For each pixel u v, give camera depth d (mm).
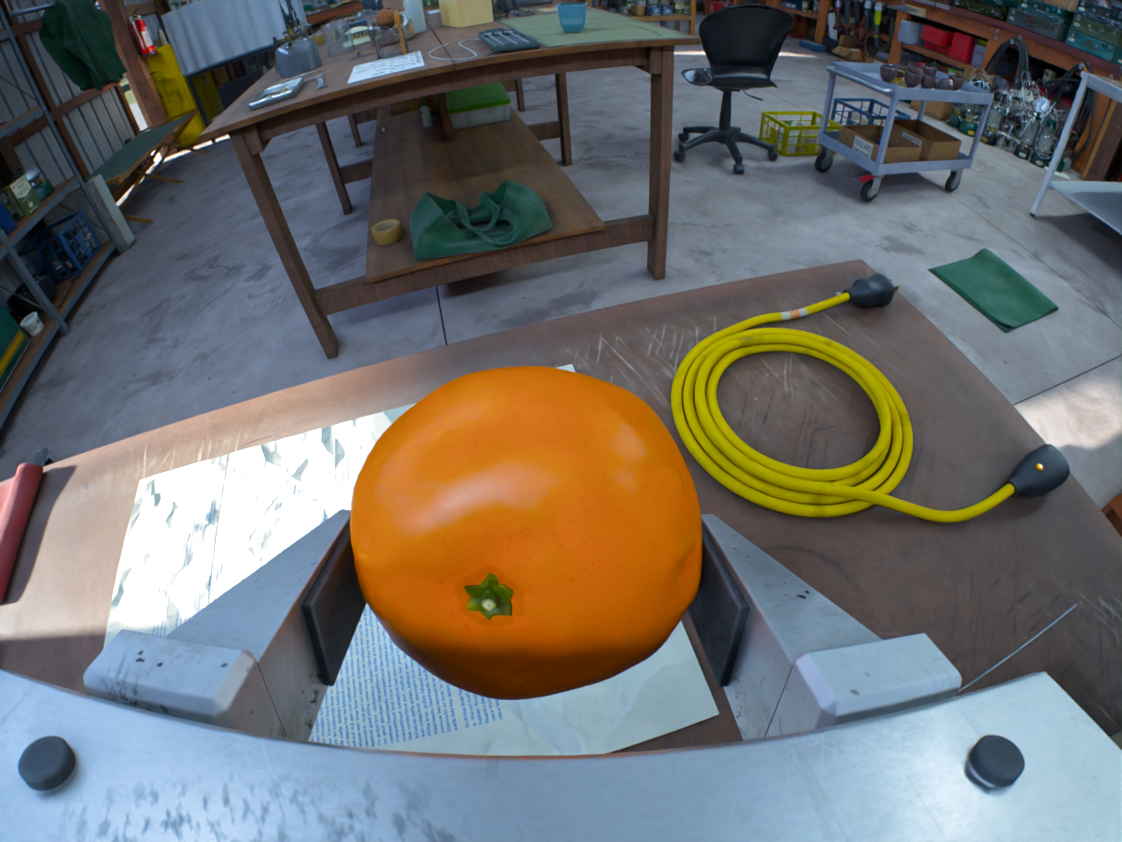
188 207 3054
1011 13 2835
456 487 80
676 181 2474
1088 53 2398
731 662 87
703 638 100
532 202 1654
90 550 350
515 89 3349
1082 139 2714
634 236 1757
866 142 2180
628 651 86
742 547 99
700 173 2535
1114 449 1221
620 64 1302
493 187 1937
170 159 4216
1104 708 213
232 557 343
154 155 3266
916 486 345
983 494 333
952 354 434
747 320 465
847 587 302
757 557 95
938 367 423
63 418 1679
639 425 89
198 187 3330
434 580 82
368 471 88
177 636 63
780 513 343
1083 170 2736
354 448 405
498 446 81
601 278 1922
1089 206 1934
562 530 80
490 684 87
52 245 2488
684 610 92
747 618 84
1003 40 3007
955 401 395
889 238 2062
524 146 2231
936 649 62
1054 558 289
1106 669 229
